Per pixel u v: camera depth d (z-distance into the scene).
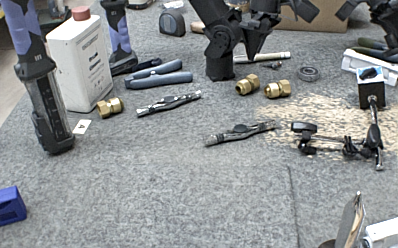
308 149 0.684
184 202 0.613
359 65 0.894
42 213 0.613
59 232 0.574
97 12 1.316
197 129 0.768
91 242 0.557
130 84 0.887
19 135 0.782
